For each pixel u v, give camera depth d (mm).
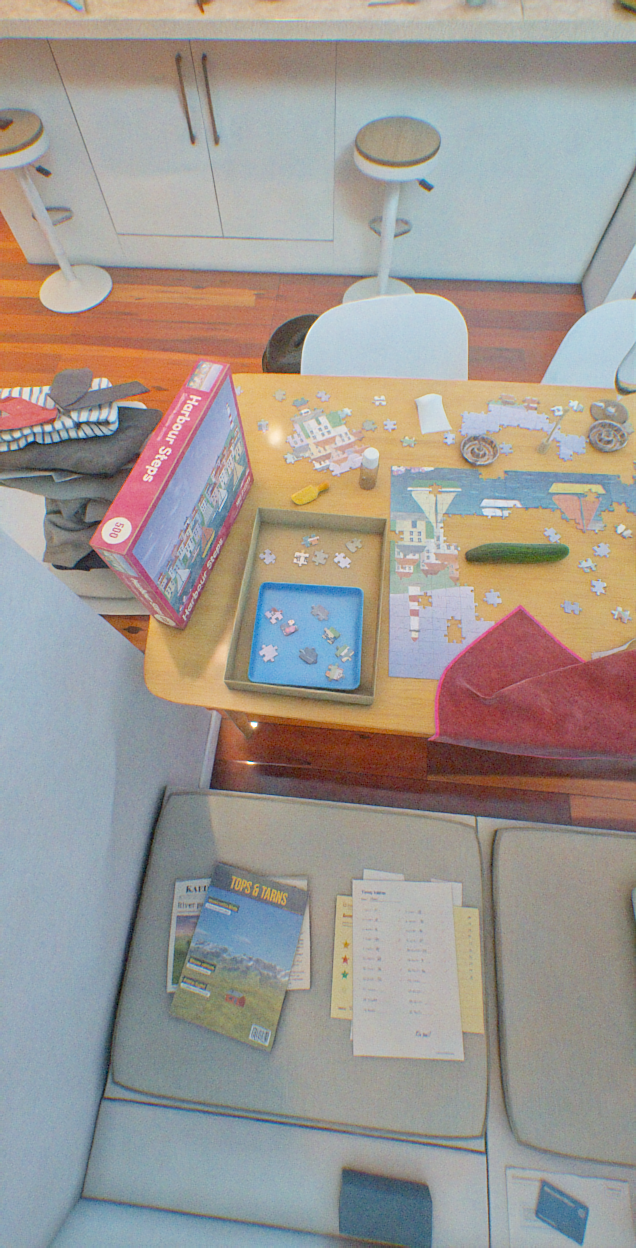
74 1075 774
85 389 934
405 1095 835
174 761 1148
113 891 865
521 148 1871
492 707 785
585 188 1967
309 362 1134
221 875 959
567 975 894
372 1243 801
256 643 830
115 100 1856
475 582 878
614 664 786
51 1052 698
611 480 955
